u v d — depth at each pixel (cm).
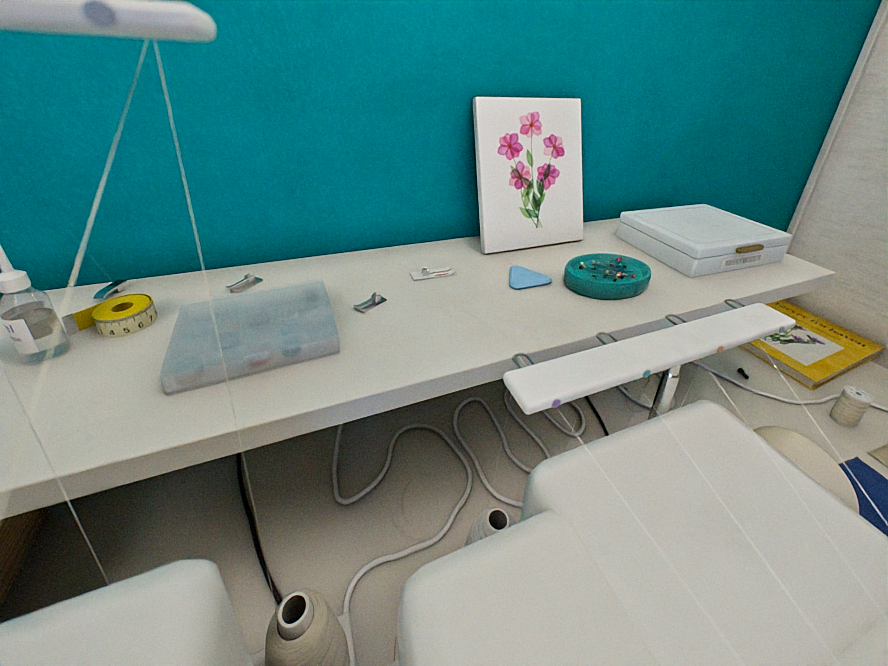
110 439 24.4
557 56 50.9
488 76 48.4
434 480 50.2
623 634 16.6
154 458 24.0
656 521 20.8
